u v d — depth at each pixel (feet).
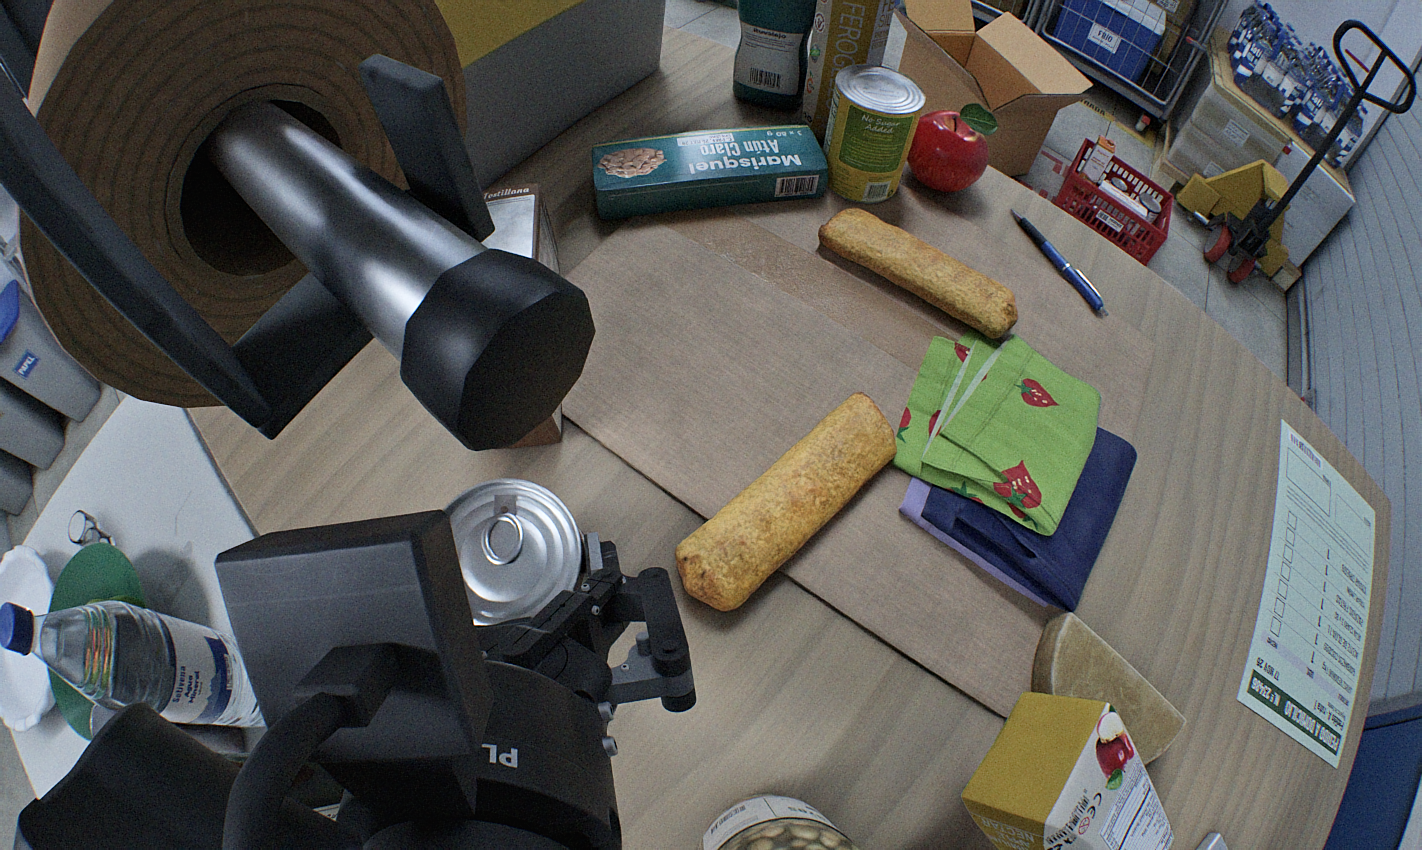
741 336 1.429
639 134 1.824
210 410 1.376
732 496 1.242
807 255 1.548
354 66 0.412
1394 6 2.594
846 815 0.936
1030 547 1.090
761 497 1.145
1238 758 0.853
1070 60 6.626
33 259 0.247
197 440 1.911
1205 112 4.829
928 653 1.071
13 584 1.462
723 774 0.988
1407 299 2.582
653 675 0.590
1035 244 1.597
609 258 1.552
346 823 0.341
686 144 1.601
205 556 1.687
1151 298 1.507
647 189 1.536
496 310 0.223
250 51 0.324
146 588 1.609
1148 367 1.373
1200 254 5.548
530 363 0.251
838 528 1.203
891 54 7.226
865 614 1.116
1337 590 1.001
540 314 0.237
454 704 0.282
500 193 1.298
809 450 1.191
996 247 1.569
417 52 0.455
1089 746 0.606
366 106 0.448
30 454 4.065
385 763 0.284
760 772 0.988
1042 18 6.416
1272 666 0.946
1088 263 1.567
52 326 0.284
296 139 0.312
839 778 0.974
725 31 7.452
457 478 1.282
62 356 4.196
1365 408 2.984
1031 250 1.585
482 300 0.225
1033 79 5.329
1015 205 1.677
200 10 0.268
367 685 0.231
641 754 1.009
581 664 0.587
